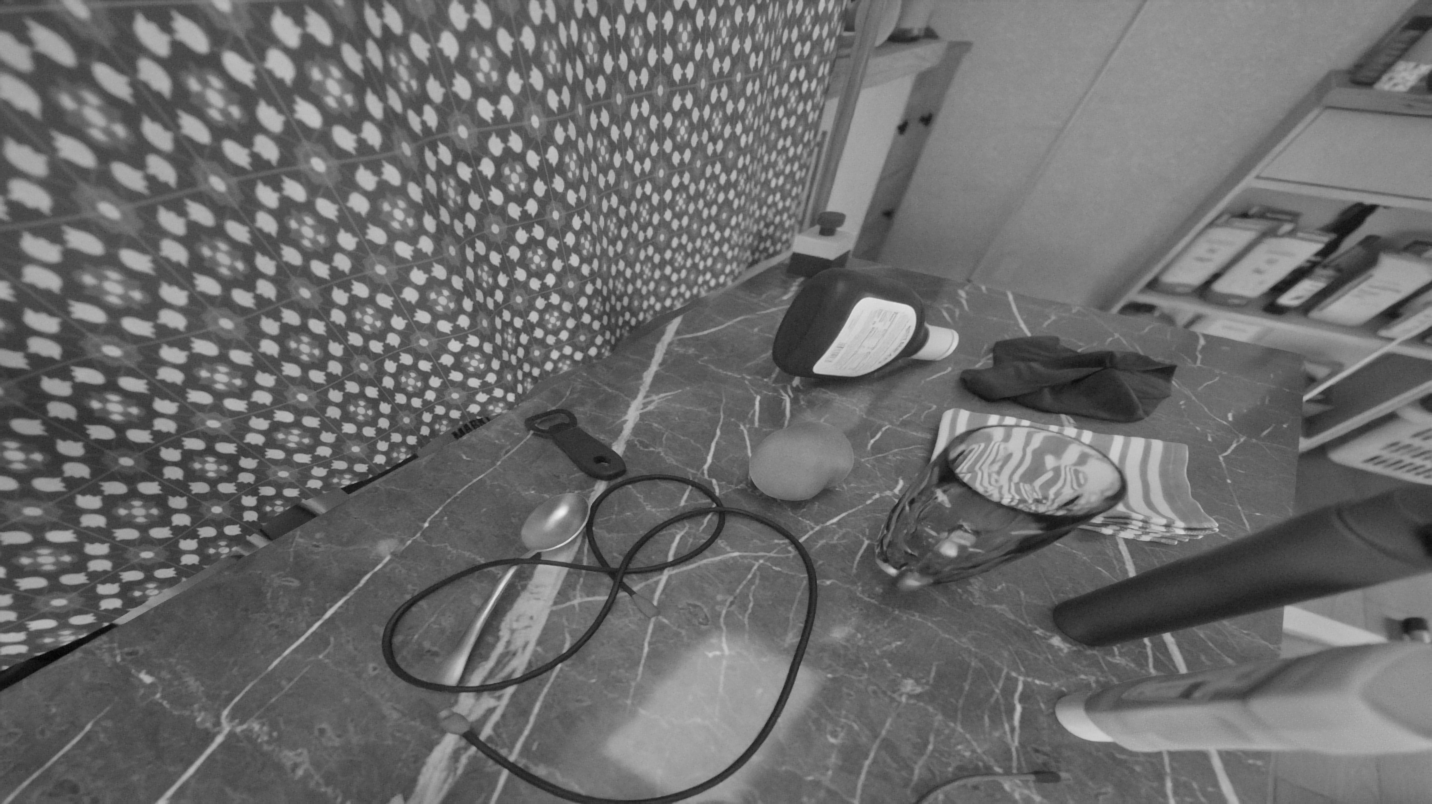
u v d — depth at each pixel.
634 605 0.335
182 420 0.293
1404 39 0.886
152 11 0.192
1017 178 1.448
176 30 0.199
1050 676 0.307
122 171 0.208
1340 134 0.965
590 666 0.307
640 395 0.487
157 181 0.218
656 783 0.265
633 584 0.346
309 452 0.358
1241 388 0.511
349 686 0.296
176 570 0.334
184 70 0.207
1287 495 0.412
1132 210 1.393
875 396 0.492
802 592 0.344
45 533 0.267
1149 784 0.269
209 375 0.281
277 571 0.348
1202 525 0.350
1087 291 1.608
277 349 0.294
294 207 0.263
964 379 0.514
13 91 0.177
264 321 0.281
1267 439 0.459
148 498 0.299
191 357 0.269
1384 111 0.914
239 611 0.327
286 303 0.285
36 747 0.272
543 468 0.419
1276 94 1.119
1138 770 0.273
